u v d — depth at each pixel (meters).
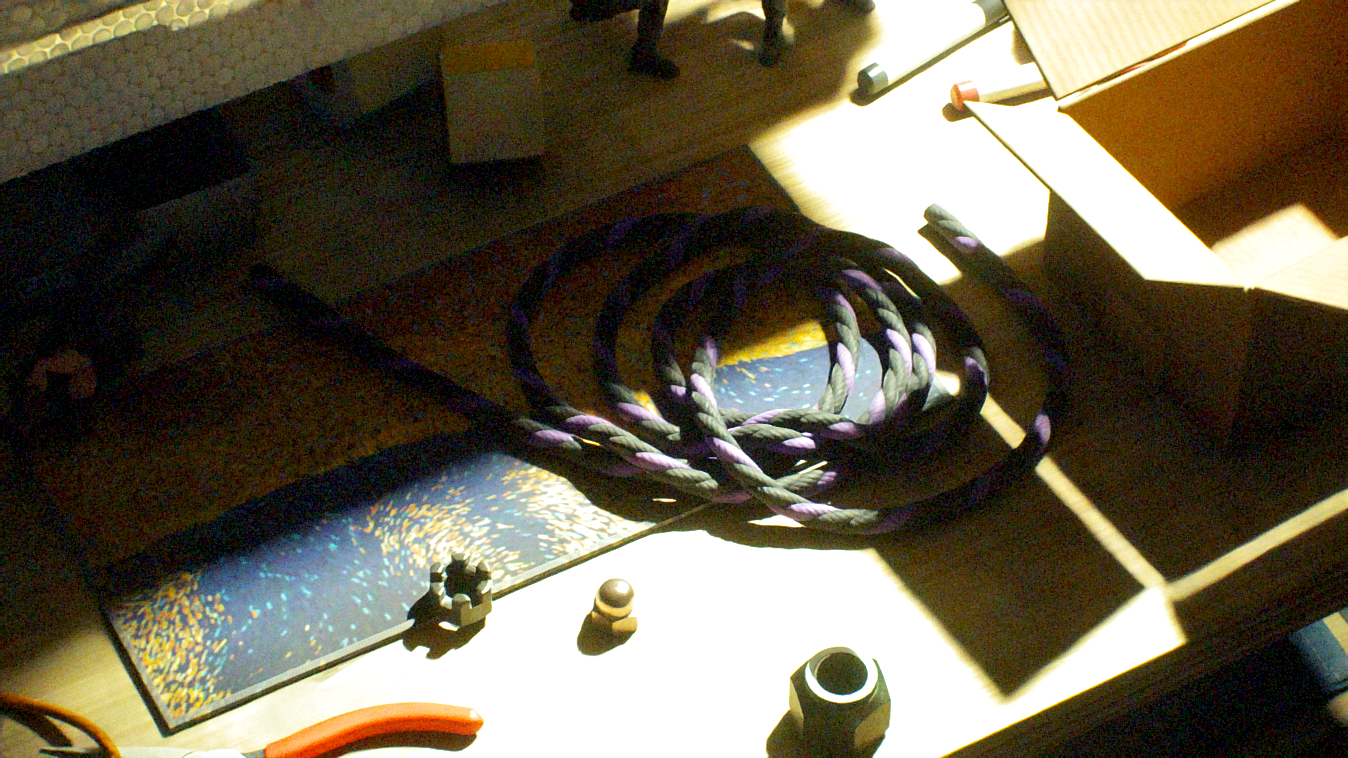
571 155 1.870
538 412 1.734
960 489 1.691
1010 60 1.928
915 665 1.630
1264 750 2.480
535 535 1.678
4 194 1.840
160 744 1.592
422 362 1.757
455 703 1.610
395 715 1.592
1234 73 1.804
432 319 1.778
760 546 1.680
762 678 1.624
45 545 1.674
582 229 1.825
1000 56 1.930
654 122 1.889
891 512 1.681
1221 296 1.674
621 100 1.901
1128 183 1.696
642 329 1.775
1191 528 1.691
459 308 1.784
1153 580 1.668
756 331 1.775
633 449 1.687
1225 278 1.650
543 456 1.714
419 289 1.793
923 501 1.687
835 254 1.805
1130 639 1.642
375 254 1.816
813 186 1.856
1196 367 1.716
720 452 1.687
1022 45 1.937
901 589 1.662
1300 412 1.738
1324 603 1.684
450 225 1.832
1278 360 1.698
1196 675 1.663
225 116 1.889
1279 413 1.727
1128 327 1.756
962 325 1.768
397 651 1.632
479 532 1.679
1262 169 1.863
